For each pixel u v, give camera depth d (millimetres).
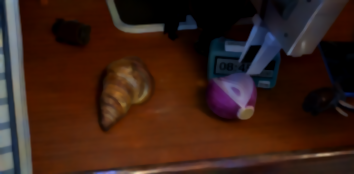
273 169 714
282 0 664
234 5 884
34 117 803
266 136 802
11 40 505
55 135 776
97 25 1017
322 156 720
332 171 738
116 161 743
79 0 1087
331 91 836
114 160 744
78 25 936
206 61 945
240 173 706
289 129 817
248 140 792
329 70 933
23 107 545
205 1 880
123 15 1043
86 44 944
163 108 838
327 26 670
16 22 518
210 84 799
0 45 496
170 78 900
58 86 865
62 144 762
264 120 830
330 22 666
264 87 880
